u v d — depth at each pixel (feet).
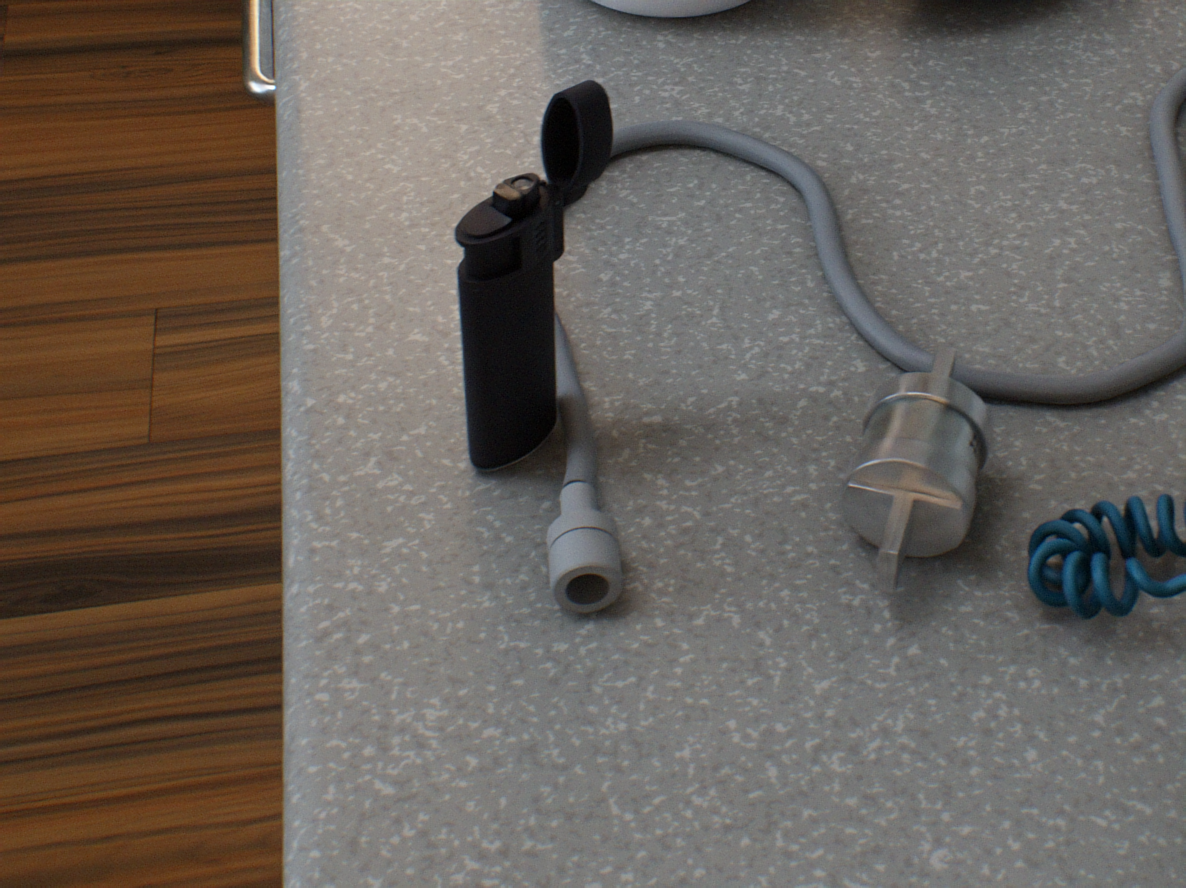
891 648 1.583
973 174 2.021
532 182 1.600
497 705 1.535
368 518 1.667
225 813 4.978
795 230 1.949
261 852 4.902
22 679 5.256
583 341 1.827
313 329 1.830
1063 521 1.622
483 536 1.655
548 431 1.724
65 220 6.569
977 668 1.572
